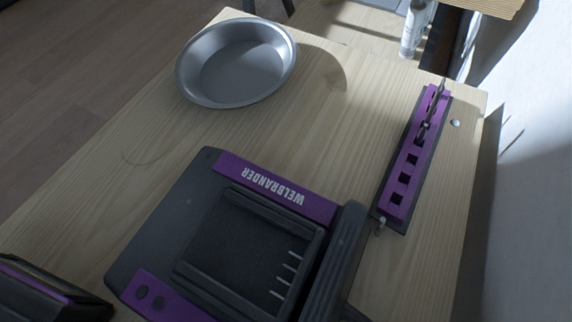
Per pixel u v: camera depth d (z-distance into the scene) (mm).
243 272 215
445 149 336
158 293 221
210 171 279
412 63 1031
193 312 214
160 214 264
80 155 336
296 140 345
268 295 207
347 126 355
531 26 385
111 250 278
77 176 321
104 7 1686
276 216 227
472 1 404
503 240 257
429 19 1138
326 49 431
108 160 332
